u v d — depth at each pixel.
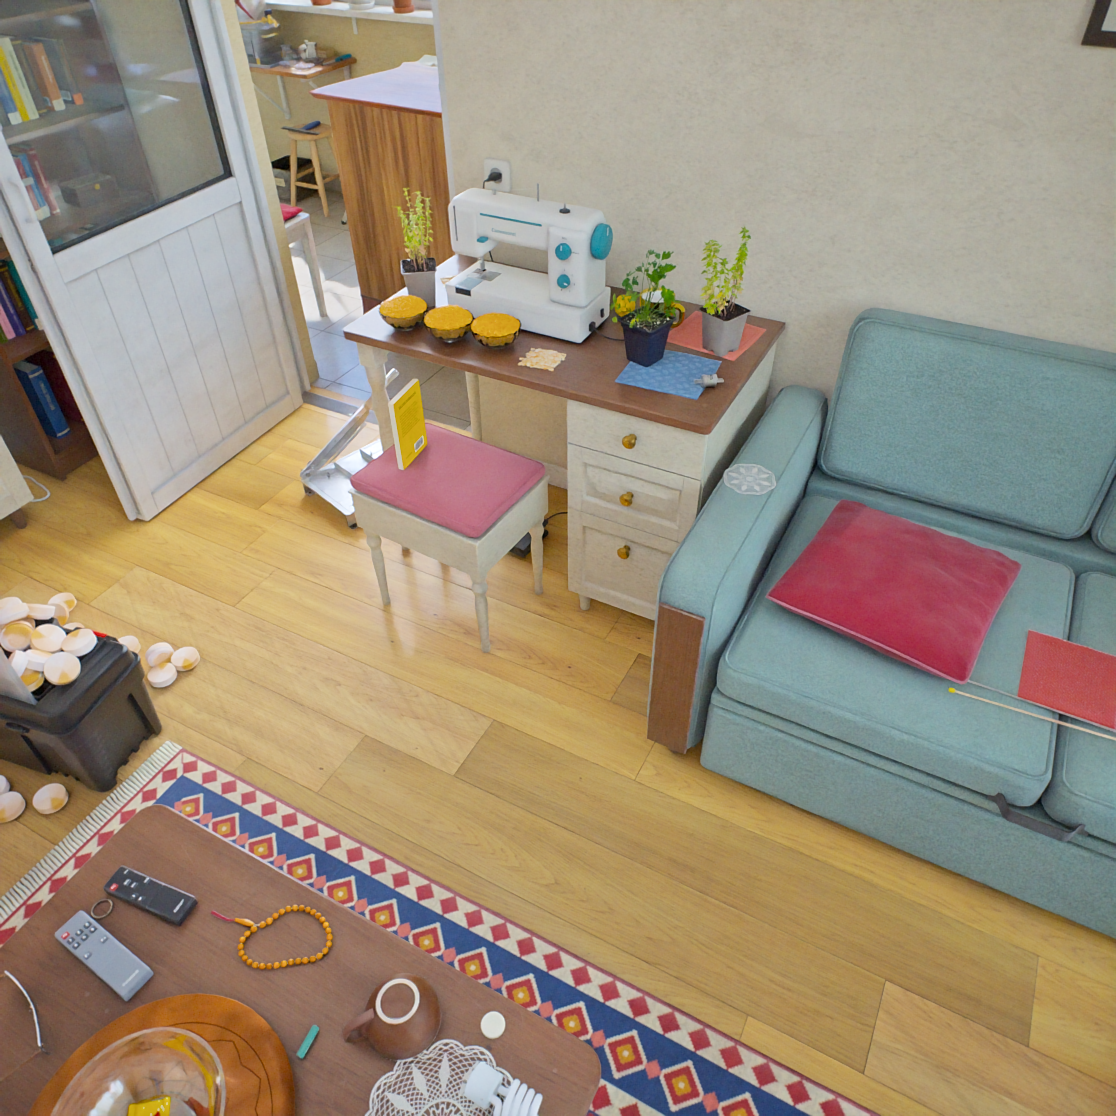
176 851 1.436
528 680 2.298
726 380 1.976
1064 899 1.694
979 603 1.724
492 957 1.742
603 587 2.345
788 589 1.779
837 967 1.727
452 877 1.881
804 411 2.134
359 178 3.405
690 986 1.703
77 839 1.953
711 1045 1.615
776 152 1.976
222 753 2.134
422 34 4.332
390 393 3.417
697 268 2.237
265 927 1.337
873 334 1.977
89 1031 1.228
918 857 1.903
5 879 1.891
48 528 2.805
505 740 2.153
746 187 2.055
